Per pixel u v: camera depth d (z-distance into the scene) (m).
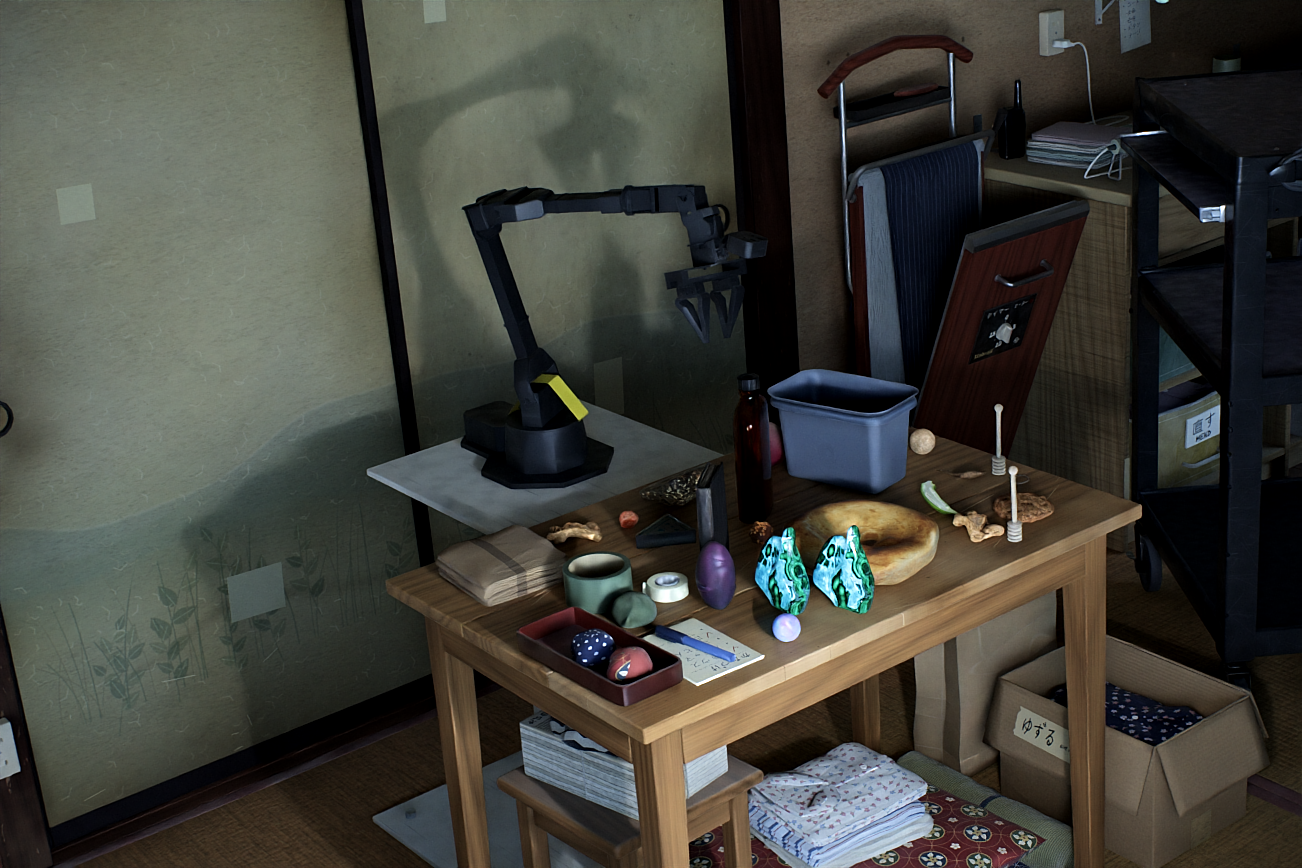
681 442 3.300
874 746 3.462
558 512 3.069
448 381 3.793
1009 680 3.411
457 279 3.748
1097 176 4.184
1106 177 4.171
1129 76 4.751
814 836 2.953
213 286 3.486
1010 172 4.276
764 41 4.028
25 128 3.216
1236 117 3.510
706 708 2.437
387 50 3.540
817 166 4.215
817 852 2.959
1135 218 3.915
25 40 3.181
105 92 3.282
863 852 3.017
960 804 3.160
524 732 2.798
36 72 3.204
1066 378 4.321
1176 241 4.178
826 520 2.811
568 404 3.206
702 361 4.168
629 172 3.932
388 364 3.743
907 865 3.004
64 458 3.396
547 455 3.184
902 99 4.150
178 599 3.595
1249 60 5.013
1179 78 3.832
